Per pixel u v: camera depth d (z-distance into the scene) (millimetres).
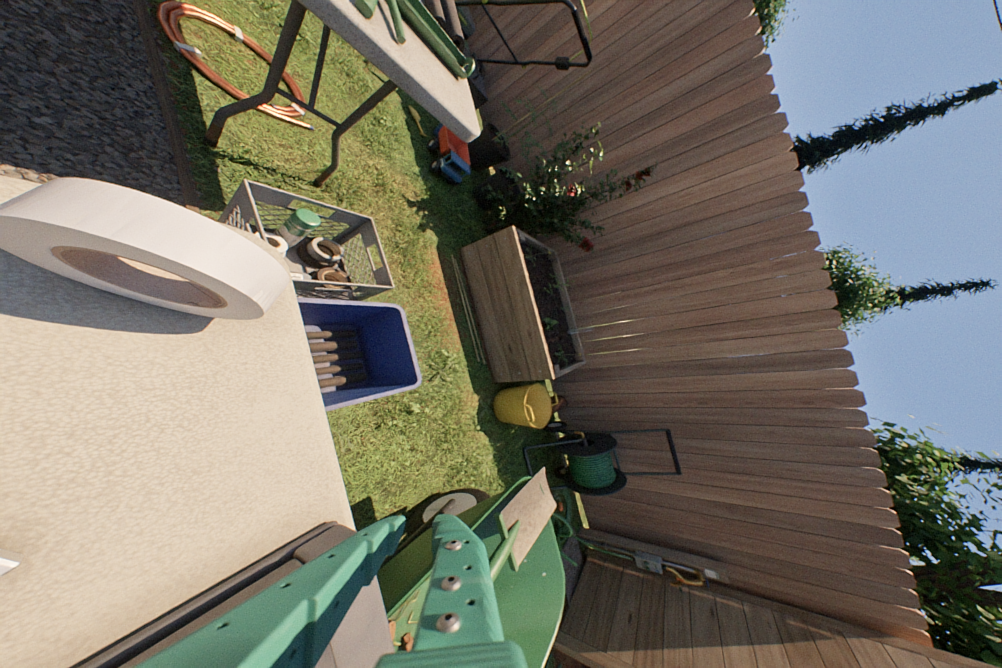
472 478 1337
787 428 1563
